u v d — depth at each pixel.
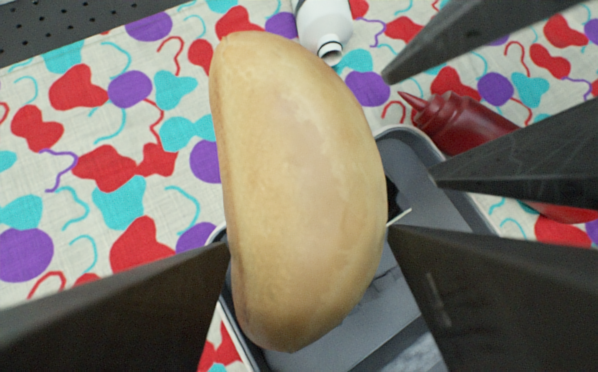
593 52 0.295
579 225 0.242
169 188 0.226
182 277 0.070
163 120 0.241
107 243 0.211
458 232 0.069
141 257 0.210
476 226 0.220
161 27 0.266
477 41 0.059
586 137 0.073
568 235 0.239
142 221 0.217
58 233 0.211
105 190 0.222
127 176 0.226
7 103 0.235
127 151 0.231
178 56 0.259
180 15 0.271
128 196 0.222
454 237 0.062
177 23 0.268
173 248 0.214
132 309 0.050
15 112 0.234
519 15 0.052
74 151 0.228
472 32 0.059
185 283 0.071
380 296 0.210
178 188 0.226
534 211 0.242
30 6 0.263
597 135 0.071
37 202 0.216
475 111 0.201
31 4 0.264
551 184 0.070
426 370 0.174
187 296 0.071
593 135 0.072
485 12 0.055
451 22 0.060
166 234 0.216
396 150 0.243
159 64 0.255
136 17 0.268
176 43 0.262
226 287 0.203
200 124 0.242
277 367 0.193
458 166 0.096
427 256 0.070
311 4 0.218
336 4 0.214
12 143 0.226
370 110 0.258
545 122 0.087
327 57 0.247
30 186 0.218
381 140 0.245
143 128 0.238
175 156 0.233
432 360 0.176
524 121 0.266
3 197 0.215
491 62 0.282
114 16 0.267
